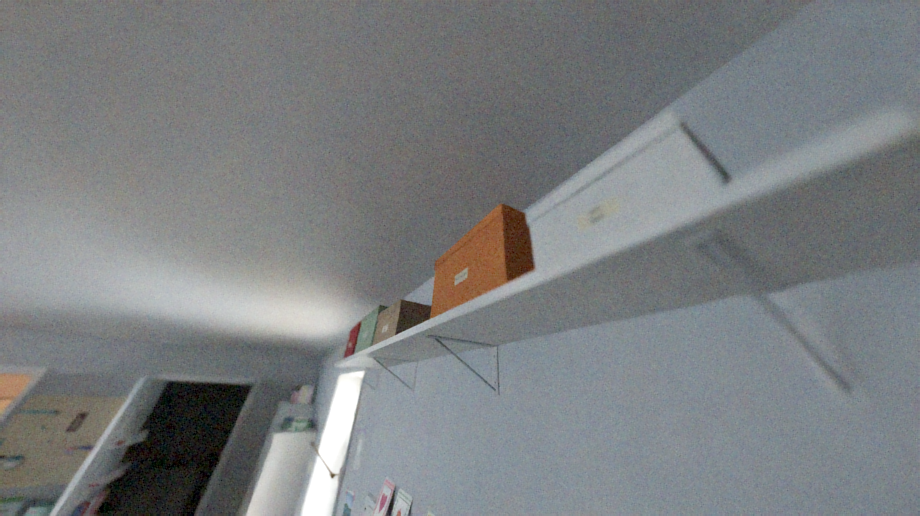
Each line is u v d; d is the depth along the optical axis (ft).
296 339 9.078
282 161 2.016
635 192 0.822
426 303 3.756
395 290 4.450
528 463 1.550
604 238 0.863
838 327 0.807
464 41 1.296
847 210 0.559
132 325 7.855
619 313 1.262
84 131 1.834
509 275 1.264
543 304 1.180
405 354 2.818
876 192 0.511
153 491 11.954
